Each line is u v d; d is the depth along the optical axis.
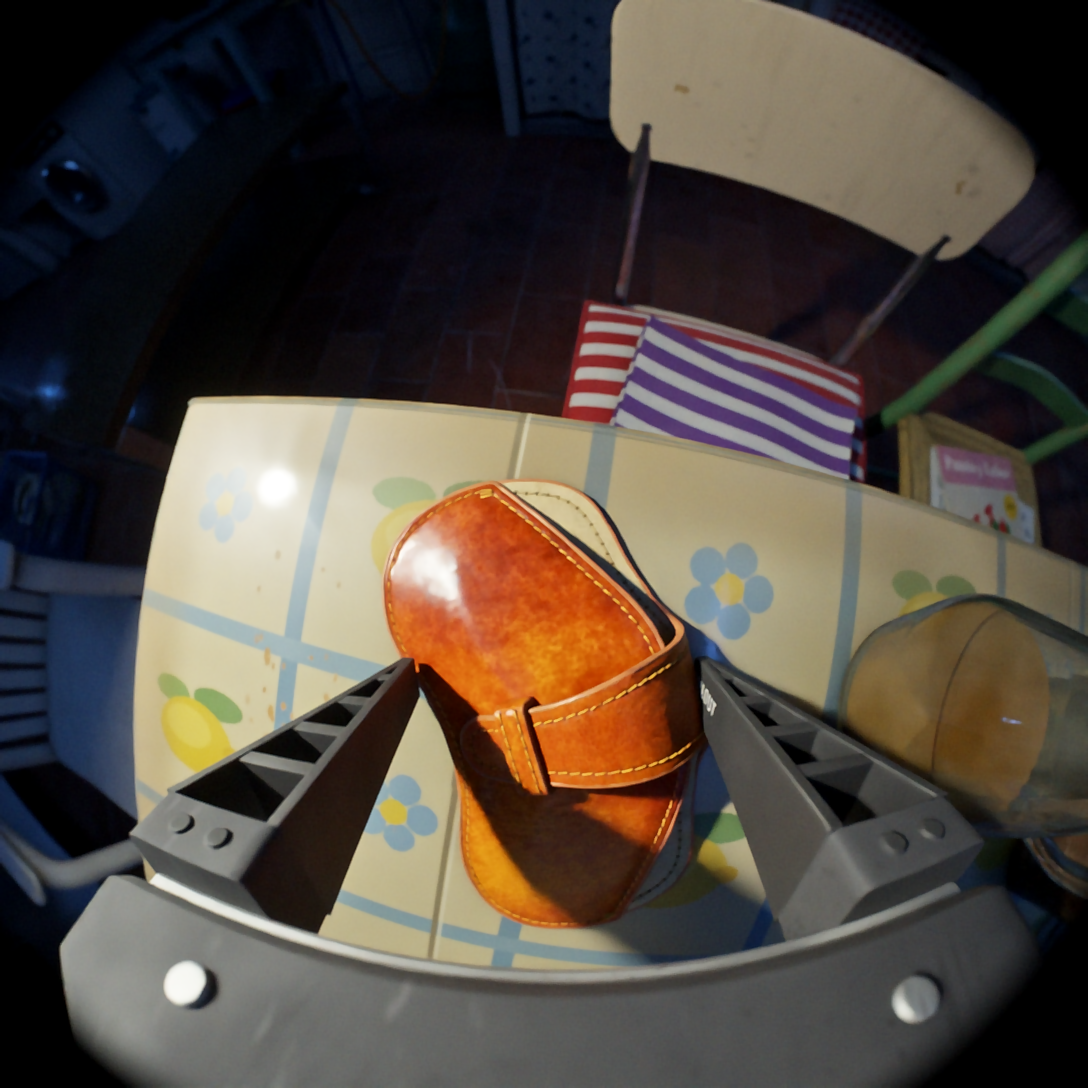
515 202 1.023
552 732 0.103
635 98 0.205
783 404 0.387
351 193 1.061
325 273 1.047
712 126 0.211
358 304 1.016
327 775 0.069
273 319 1.042
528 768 0.103
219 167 0.628
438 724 0.132
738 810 0.079
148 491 1.016
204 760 0.137
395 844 0.127
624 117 0.226
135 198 1.113
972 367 0.302
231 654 0.141
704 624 0.128
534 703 0.111
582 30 0.622
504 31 0.653
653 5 0.123
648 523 0.134
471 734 0.120
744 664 0.126
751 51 0.135
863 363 0.880
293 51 0.872
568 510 0.134
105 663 0.515
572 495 0.134
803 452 0.379
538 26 0.641
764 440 0.381
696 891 0.117
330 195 0.903
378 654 0.136
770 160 0.222
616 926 0.117
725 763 0.091
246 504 0.147
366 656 0.136
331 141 1.174
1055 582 0.112
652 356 0.392
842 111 0.150
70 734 0.511
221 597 0.144
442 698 0.127
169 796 0.052
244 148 0.629
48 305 1.336
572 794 0.109
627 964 0.114
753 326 0.916
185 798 0.053
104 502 1.038
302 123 0.626
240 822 0.051
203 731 0.138
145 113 0.756
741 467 0.133
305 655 0.138
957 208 0.166
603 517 0.132
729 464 0.134
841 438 0.375
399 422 0.145
